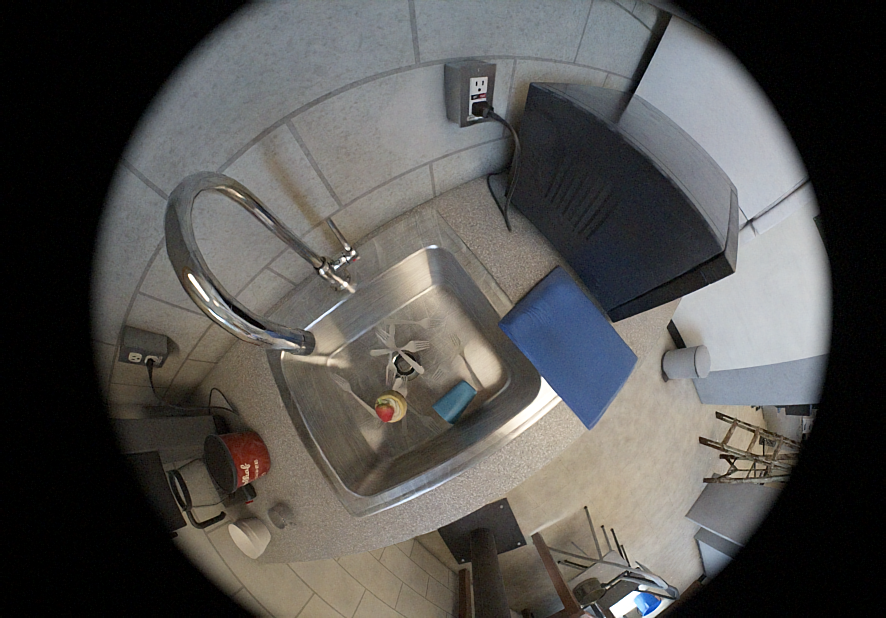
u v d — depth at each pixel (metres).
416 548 0.798
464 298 0.528
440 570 0.723
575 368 0.355
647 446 1.025
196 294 0.064
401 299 0.548
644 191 0.181
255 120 0.119
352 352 0.537
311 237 0.346
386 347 0.542
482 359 0.535
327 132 0.205
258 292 0.338
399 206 0.438
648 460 0.986
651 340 0.375
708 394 0.981
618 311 0.342
